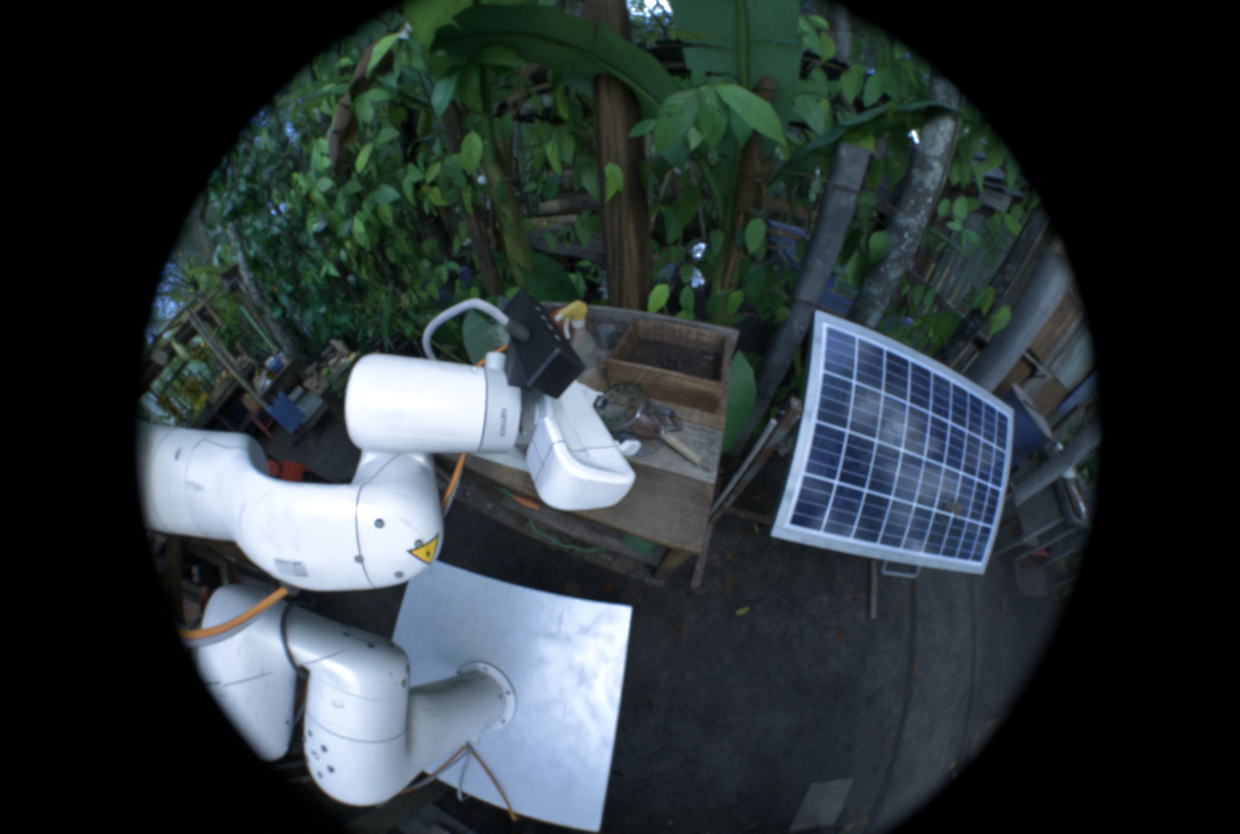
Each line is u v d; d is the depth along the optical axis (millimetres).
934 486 435
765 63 193
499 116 1970
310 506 83
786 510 548
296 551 74
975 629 511
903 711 447
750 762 532
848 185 390
